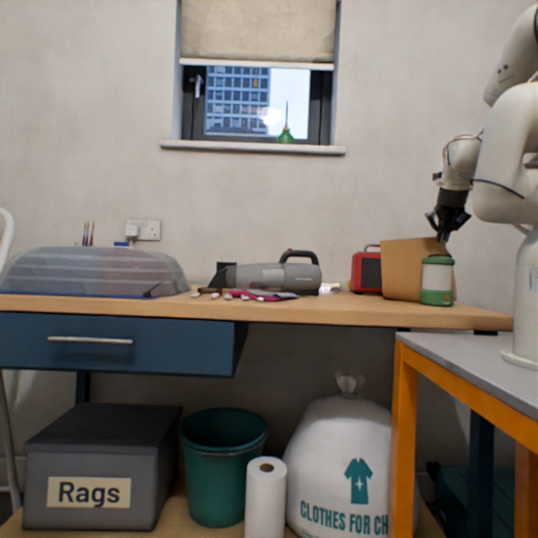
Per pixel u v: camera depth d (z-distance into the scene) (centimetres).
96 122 144.6
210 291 104.6
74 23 144.4
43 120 144.7
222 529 102.1
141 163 144.6
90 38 144.4
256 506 90.9
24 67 144.6
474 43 143.7
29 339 81.0
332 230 144.4
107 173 144.7
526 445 38.1
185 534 99.8
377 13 143.8
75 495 99.5
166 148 144.5
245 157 144.4
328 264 144.5
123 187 144.7
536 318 51.3
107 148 144.6
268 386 144.8
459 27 143.7
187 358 80.9
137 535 99.0
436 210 96.2
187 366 80.9
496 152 50.3
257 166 144.4
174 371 80.9
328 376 144.7
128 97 144.5
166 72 144.3
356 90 144.0
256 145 141.3
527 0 143.6
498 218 52.2
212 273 144.7
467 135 81.7
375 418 104.4
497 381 44.2
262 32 145.9
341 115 144.1
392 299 109.8
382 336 144.5
